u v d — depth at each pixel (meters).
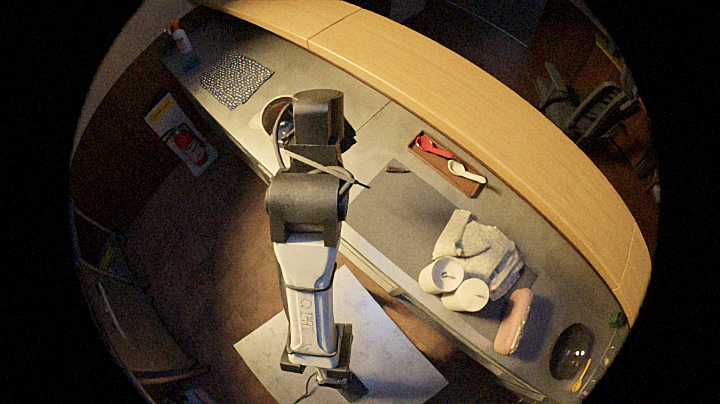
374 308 0.758
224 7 0.835
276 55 1.053
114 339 0.666
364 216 0.807
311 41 0.705
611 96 0.921
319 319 0.302
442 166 0.859
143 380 0.658
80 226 1.069
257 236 1.655
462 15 2.478
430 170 0.860
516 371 0.636
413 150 0.864
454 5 2.557
